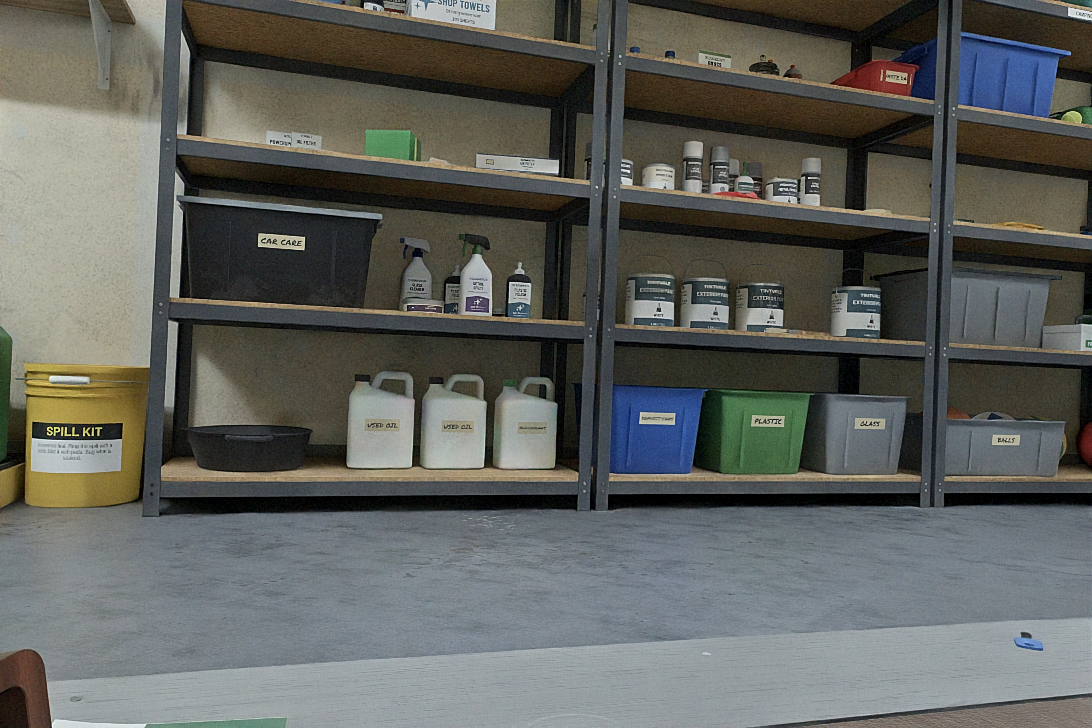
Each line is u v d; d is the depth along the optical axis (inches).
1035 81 116.62
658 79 103.45
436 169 89.50
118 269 97.20
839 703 23.79
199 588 57.04
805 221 103.53
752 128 120.21
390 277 106.35
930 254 108.27
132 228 97.64
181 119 99.19
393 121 106.51
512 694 23.40
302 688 23.25
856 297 113.39
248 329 101.34
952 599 62.42
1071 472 123.42
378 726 21.03
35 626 48.13
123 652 44.47
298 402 103.02
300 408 103.09
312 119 103.59
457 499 98.65
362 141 105.37
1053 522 100.55
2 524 75.23
